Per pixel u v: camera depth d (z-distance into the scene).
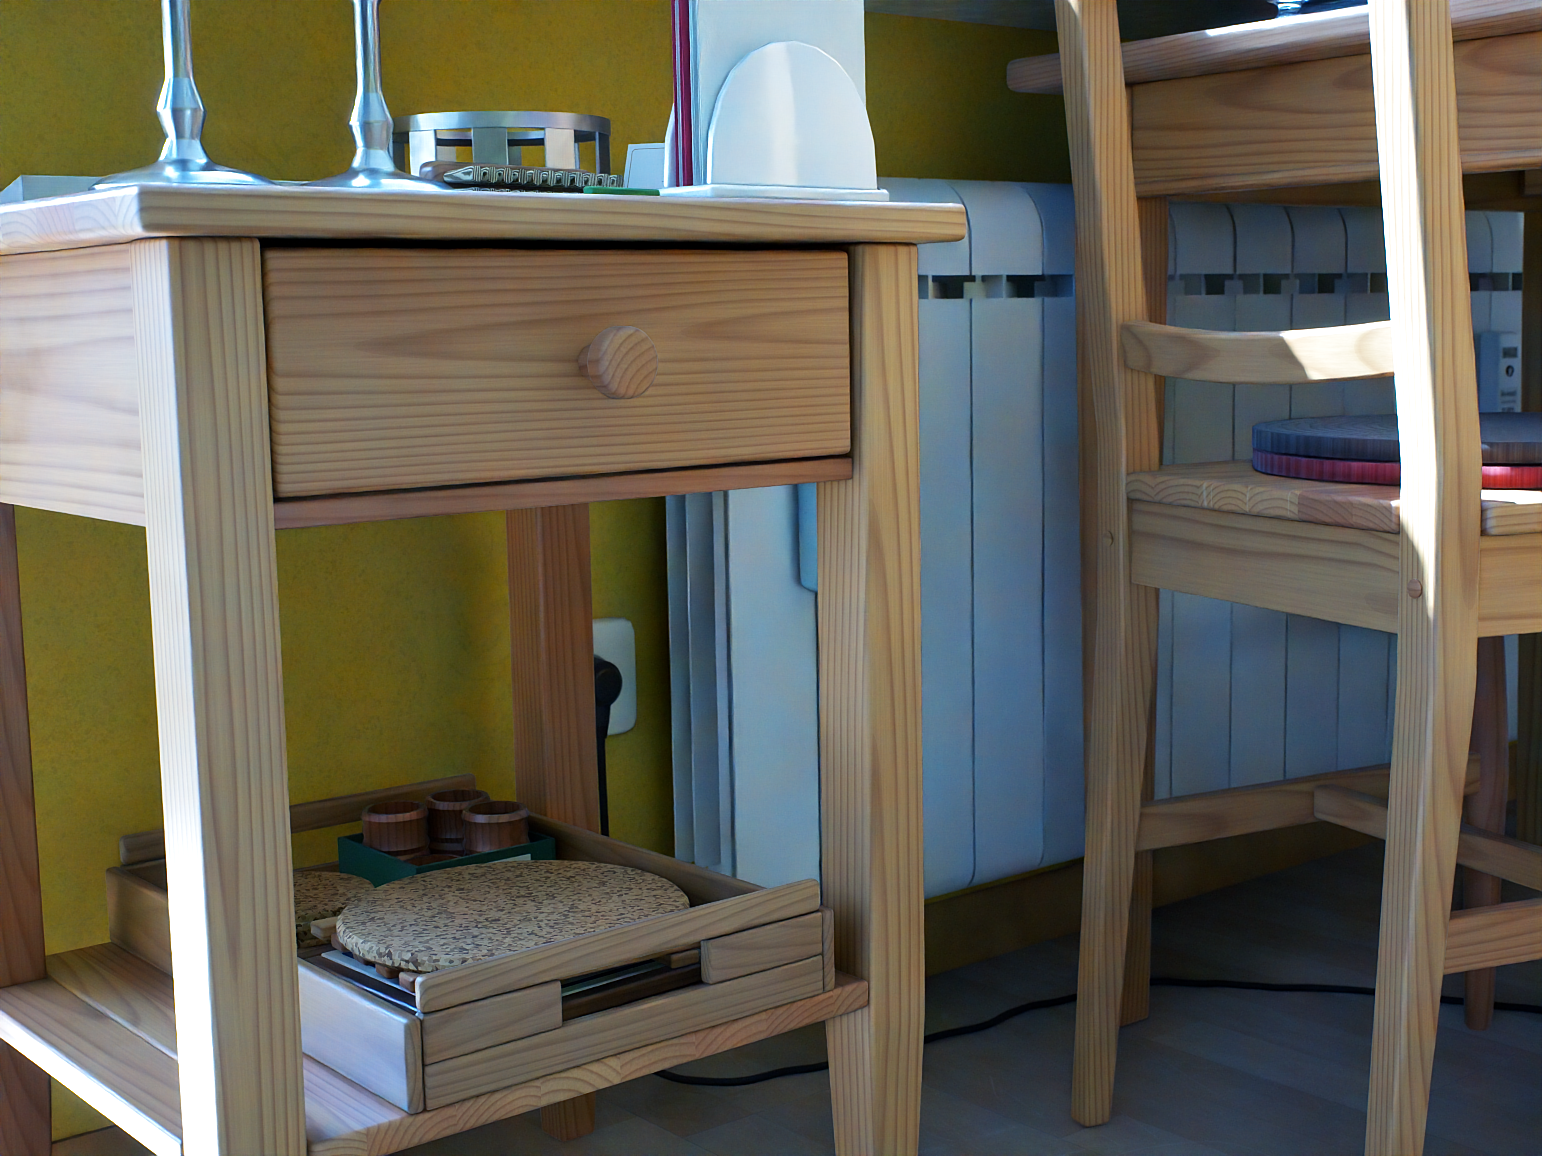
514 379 0.946
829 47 1.068
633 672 1.514
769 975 1.072
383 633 1.395
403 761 1.414
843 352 1.073
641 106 1.490
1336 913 1.900
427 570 1.412
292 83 1.316
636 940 1.014
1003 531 1.601
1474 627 1.107
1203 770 1.788
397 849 1.251
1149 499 1.330
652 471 1.016
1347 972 1.732
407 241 0.941
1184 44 1.399
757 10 1.031
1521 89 1.258
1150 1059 1.541
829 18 1.066
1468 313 1.080
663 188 1.032
